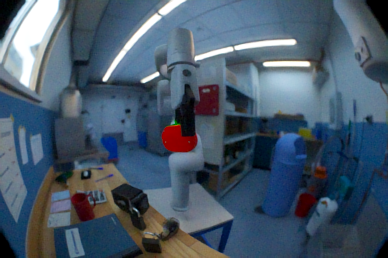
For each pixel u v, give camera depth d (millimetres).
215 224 517
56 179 429
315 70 1508
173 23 1428
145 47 2112
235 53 2397
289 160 1130
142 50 2220
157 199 711
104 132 4360
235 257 746
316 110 2125
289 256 559
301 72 2223
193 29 1620
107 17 905
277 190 1228
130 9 917
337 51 629
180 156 611
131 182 2133
